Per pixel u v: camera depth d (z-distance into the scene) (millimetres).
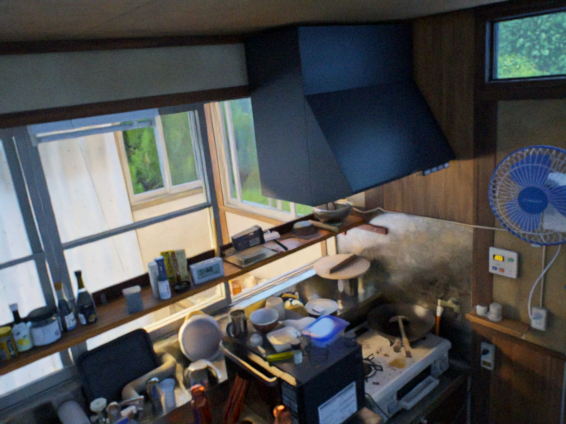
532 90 1851
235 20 1532
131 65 1731
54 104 1582
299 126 1883
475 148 2100
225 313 2447
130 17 1238
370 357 2333
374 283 2826
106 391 2014
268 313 2116
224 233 4100
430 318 2429
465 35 2010
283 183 2062
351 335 1885
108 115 1744
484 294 2255
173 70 1841
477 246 2219
